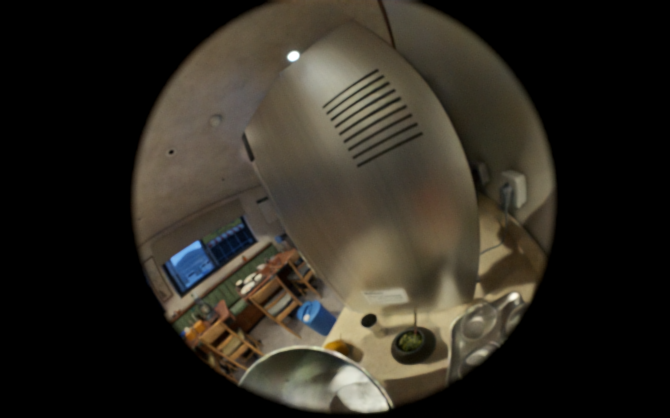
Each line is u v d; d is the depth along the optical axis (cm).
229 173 144.1
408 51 29.3
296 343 89.3
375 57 10.2
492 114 14.9
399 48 32.6
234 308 121.8
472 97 18.8
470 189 11.6
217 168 112.9
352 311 32.3
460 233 13.7
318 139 17.6
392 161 14.9
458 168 11.7
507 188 16.2
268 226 269.8
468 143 36.9
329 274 28.0
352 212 19.6
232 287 147.1
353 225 20.3
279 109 18.3
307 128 17.6
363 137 15.2
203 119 48.1
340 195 19.4
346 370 10.5
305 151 19.2
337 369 10.7
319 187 20.4
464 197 12.3
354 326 28.5
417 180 14.4
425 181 14.0
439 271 16.8
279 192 24.8
